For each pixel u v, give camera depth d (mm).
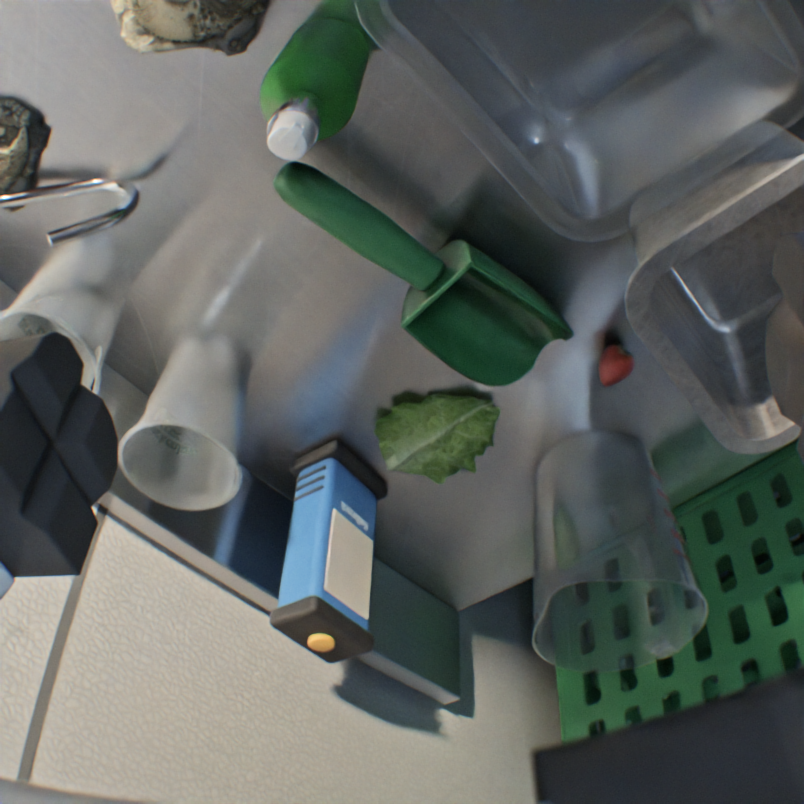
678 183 409
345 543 535
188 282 494
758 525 678
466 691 733
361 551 548
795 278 56
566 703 707
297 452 597
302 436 585
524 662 847
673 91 395
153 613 499
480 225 462
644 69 387
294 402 562
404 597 683
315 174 404
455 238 469
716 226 344
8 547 63
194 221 464
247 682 531
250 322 515
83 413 71
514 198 449
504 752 724
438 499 628
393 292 497
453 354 482
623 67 388
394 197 451
